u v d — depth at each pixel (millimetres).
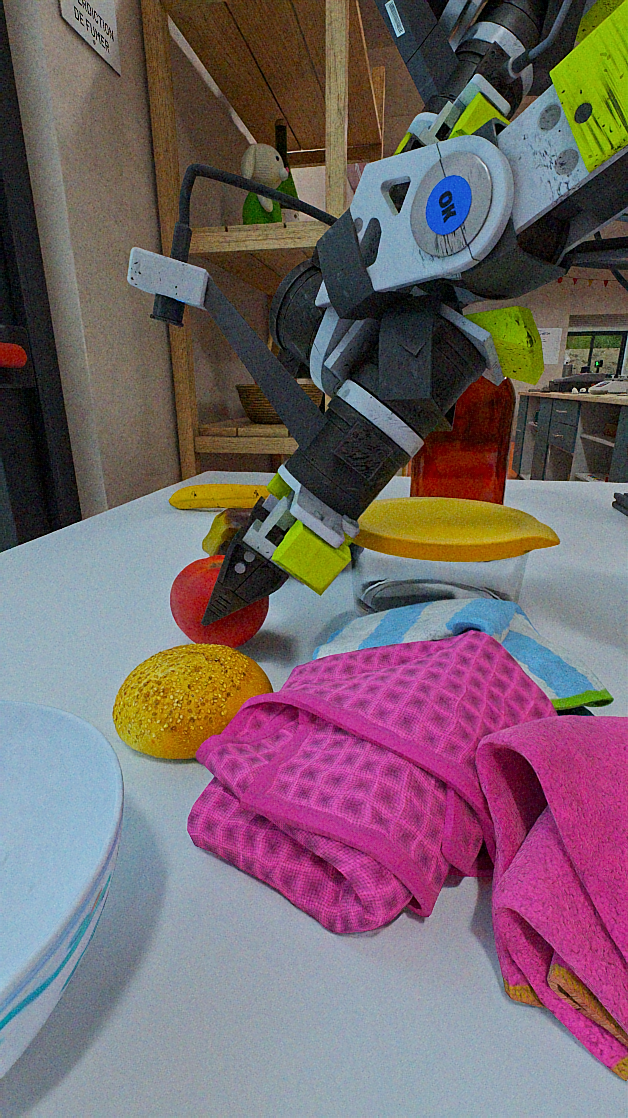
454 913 167
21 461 788
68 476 866
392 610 306
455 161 208
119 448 920
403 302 258
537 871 142
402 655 231
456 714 183
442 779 168
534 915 133
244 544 258
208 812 183
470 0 339
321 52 1078
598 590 427
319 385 306
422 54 339
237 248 985
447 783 168
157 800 212
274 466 1849
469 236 212
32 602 408
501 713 192
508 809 163
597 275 8270
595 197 209
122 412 922
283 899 171
